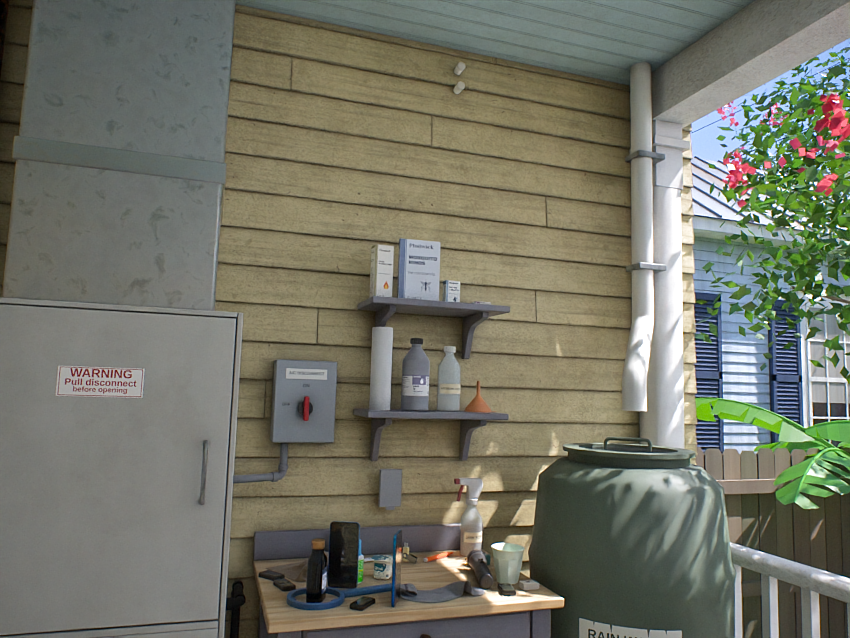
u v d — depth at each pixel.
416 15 2.042
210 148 1.470
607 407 2.297
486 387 2.162
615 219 2.385
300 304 1.981
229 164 1.960
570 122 2.363
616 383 2.315
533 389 2.217
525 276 2.241
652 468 1.698
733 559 1.886
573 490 1.698
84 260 1.365
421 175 2.150
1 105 1.775
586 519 1.657
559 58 2.277
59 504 1.254
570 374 2.262
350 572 1.616
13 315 1.259
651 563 1.578
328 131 2.072
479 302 2.033
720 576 1.619
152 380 1.328
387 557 1.728
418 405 1.922
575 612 1.634
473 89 2.244
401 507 2.027
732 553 1.896
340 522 1.632
